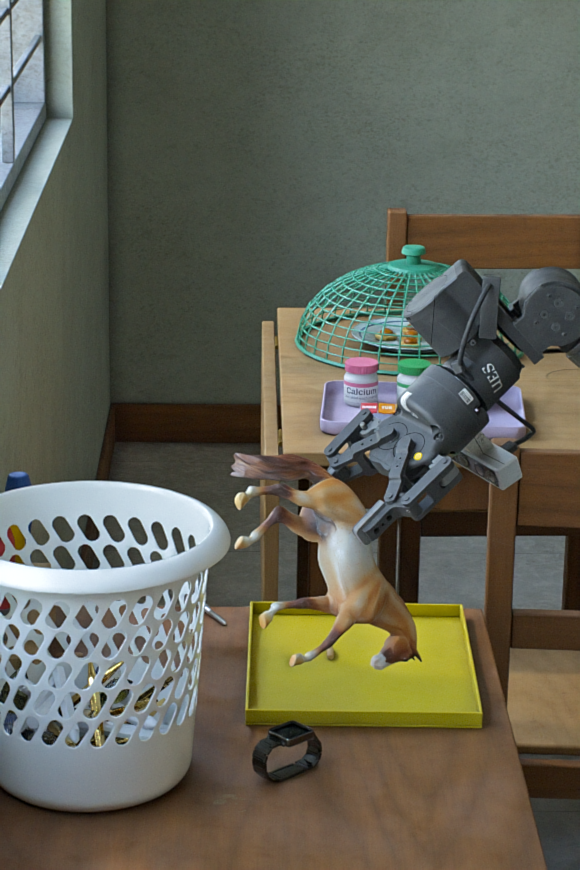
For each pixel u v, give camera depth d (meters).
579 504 2.858
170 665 2.150
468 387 2.034
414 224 4.136
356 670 2.506
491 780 2.262
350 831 2.156
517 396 3.448
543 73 5.355
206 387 5.589
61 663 2.338
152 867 2.085
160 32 5.314
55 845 2.122
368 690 2.456
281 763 2.292
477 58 5.342
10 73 3.671
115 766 2.155
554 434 3.299
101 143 5.168
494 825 2.171
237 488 5.303
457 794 2.232
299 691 2.451
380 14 5.307
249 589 4.704
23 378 3.398
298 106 5.373
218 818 2.178
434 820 2.180
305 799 2.218
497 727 2.379
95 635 2.598
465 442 2.031
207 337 5.549
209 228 5.463
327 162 5.416
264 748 2.235
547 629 2.914
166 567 2.088
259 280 5.505
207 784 2.245
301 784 2.248
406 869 2.088
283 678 2.483
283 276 5.503
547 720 3.071
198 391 5.592
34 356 3.572
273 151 5.406
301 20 5.309
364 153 5.410
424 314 2.018
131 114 5.374
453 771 2.280
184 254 5.482
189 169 5.417
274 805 2.205
